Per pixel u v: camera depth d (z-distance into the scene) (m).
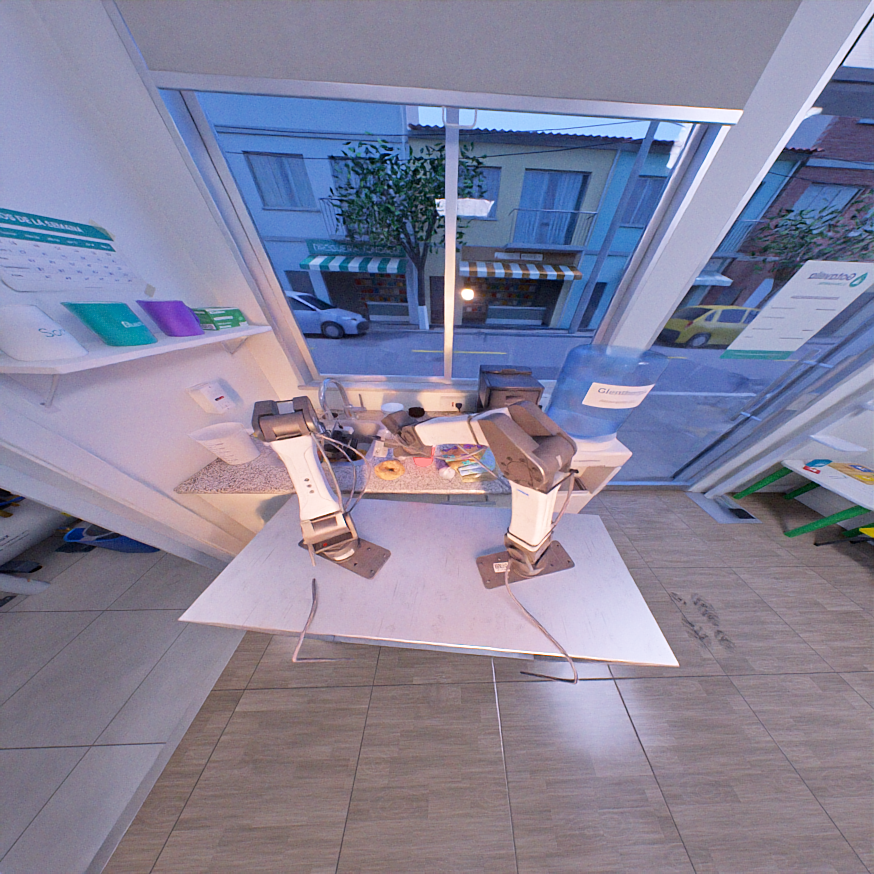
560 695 0.849
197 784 0.676
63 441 0.470
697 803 0.674
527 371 0.828
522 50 0.451
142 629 0.974
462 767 0.714
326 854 0.598
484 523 0.581
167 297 0.648
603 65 0.464
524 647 0.379
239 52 0.447
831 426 1.175
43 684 0.834
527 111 0.501
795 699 0.858
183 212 0.634
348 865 0.587
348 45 0.444
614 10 0.425
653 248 0.723
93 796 0.656
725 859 0.608
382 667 0.898
